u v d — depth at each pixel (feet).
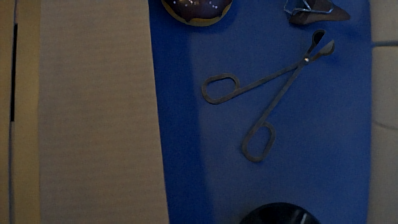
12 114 1.741
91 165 1.260
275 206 1.679
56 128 1.299
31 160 1.246
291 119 1.925
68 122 1.311
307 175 1.819
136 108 1.352
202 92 1.936
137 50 1.438
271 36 2.099
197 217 1.709
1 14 1.449
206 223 1.701
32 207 1.185
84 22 1.465
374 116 0.575
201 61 2.014
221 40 2.069
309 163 1.843
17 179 1.216
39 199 1.198
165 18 2.096
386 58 0.546
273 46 2.077
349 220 1.742
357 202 1.778
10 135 1.286
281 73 2.008
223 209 1.732
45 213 1.183
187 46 2.041
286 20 2.144
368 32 2.152
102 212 1.203
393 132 0.525
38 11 1.467
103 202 1.216
